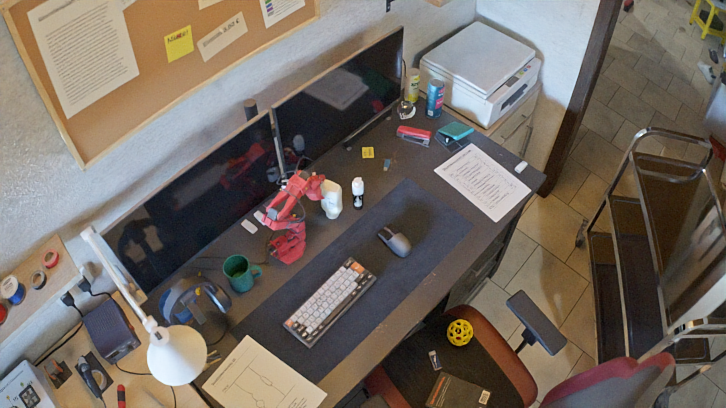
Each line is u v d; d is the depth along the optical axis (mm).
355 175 1739
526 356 2055
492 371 1558
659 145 2801
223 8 1146
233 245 1585
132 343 1279
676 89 3171
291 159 1472
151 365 966
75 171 1088
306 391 1292
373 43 1437
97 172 1147
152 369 965
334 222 1625
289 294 1473
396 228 1562
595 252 2152
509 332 2131
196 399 1223
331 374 1324
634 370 855
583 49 1823
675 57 3448
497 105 1828
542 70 2071
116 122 1102
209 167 1222
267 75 1430
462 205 1647
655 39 3599
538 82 2091
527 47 1955
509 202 1647
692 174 1676
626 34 3607
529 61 1953
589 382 1126
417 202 1657
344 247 1564
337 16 1496
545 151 2371
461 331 1653
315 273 1513
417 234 1582
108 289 1408
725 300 1329
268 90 1473
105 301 1402
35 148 955
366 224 1612
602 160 2726
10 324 971
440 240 1566
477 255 1531
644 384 725
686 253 1459
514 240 2421
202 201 1275
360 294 1449
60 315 1289
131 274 1209
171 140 1292
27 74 837
